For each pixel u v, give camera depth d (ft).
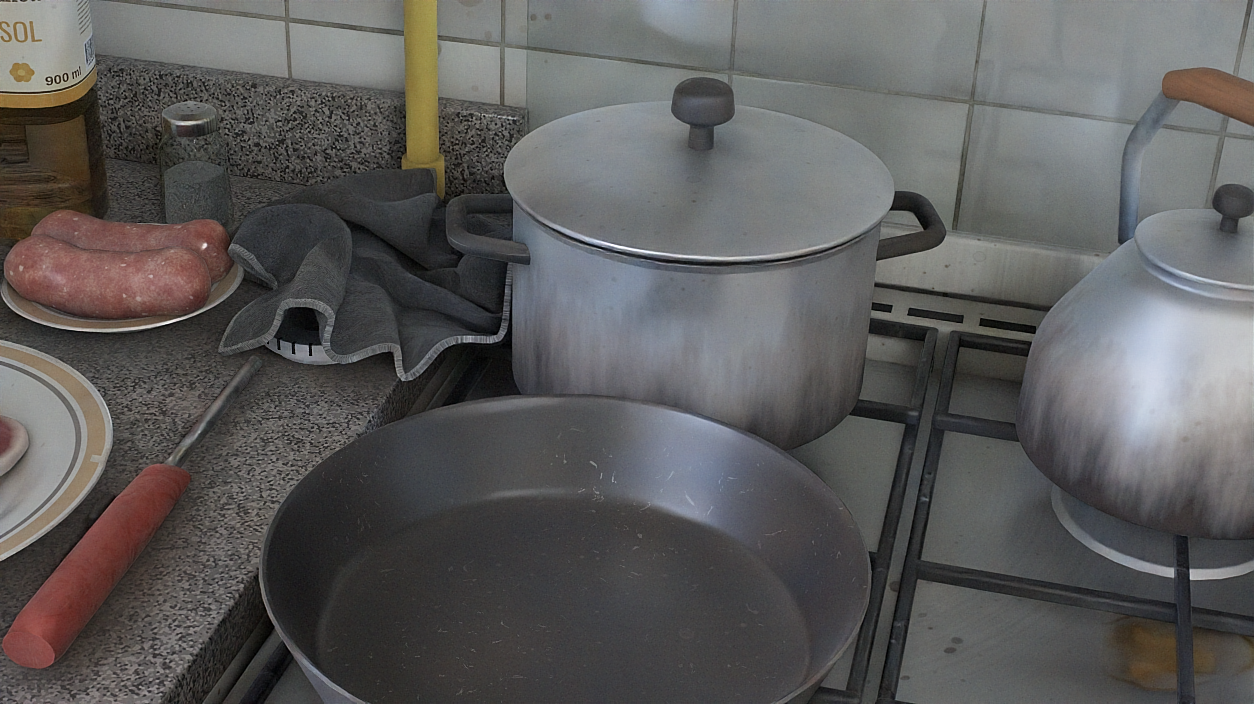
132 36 3.959
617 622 2.589
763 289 2.841
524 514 2.823
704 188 2.912
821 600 2.578
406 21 3.591
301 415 3.101
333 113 3.849
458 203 3.106
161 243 3.350
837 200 2.932
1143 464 2.821
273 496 2.878
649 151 3.024
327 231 3.366
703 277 2.815
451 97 3.833
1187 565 2.792
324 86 3.864
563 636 2.555
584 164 2.993
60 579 2.512
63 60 3.467
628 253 2.835
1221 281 2.781
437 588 2.644
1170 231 2.892
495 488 2.852
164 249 3.258
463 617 2.585
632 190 2.905
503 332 3.185
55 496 2.728
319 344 3.214
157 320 3.248
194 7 3.891
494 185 3.833
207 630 2.570
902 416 3.187
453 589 2.644
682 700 2.442
